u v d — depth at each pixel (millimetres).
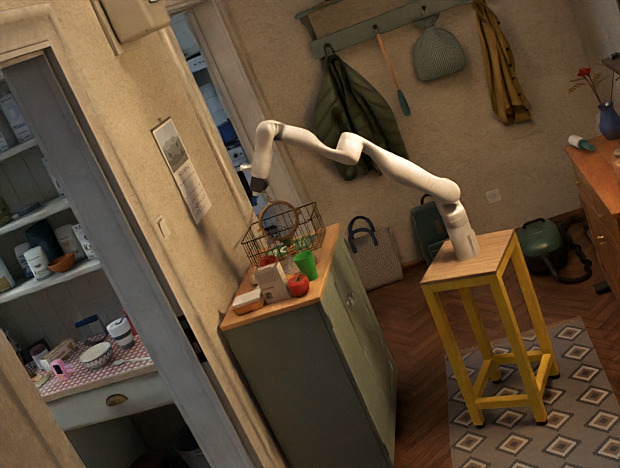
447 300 4356
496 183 4713
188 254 2860
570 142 3384
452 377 3585
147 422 3643
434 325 4142
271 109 4725
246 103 4425
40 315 3486
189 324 2607
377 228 4938
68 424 3089
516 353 2880
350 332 3082
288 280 2829
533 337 3615
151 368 2904
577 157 3250
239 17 4528
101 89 2596
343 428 2979
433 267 2996
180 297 2641
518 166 4652
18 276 3419
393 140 4519
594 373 3160
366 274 4864
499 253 2870
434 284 2896
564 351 3401
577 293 3835
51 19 2354
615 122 3223
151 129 2882
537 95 4468
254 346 2886
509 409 3175
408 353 3974
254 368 2925
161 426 3641
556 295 3904
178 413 3596
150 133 2877
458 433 3167
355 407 2933
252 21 4527
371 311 3556
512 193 4724
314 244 3306
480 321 3287
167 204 2822
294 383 2927
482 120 4573
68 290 3412
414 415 3430
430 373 3706
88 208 2487
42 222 3229
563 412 3010
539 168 4638
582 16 3995
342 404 2935
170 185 2903
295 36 4529
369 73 4556
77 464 1667
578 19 4143
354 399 2919
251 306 2866
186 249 2857
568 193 4673
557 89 4437
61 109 2364
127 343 3134
